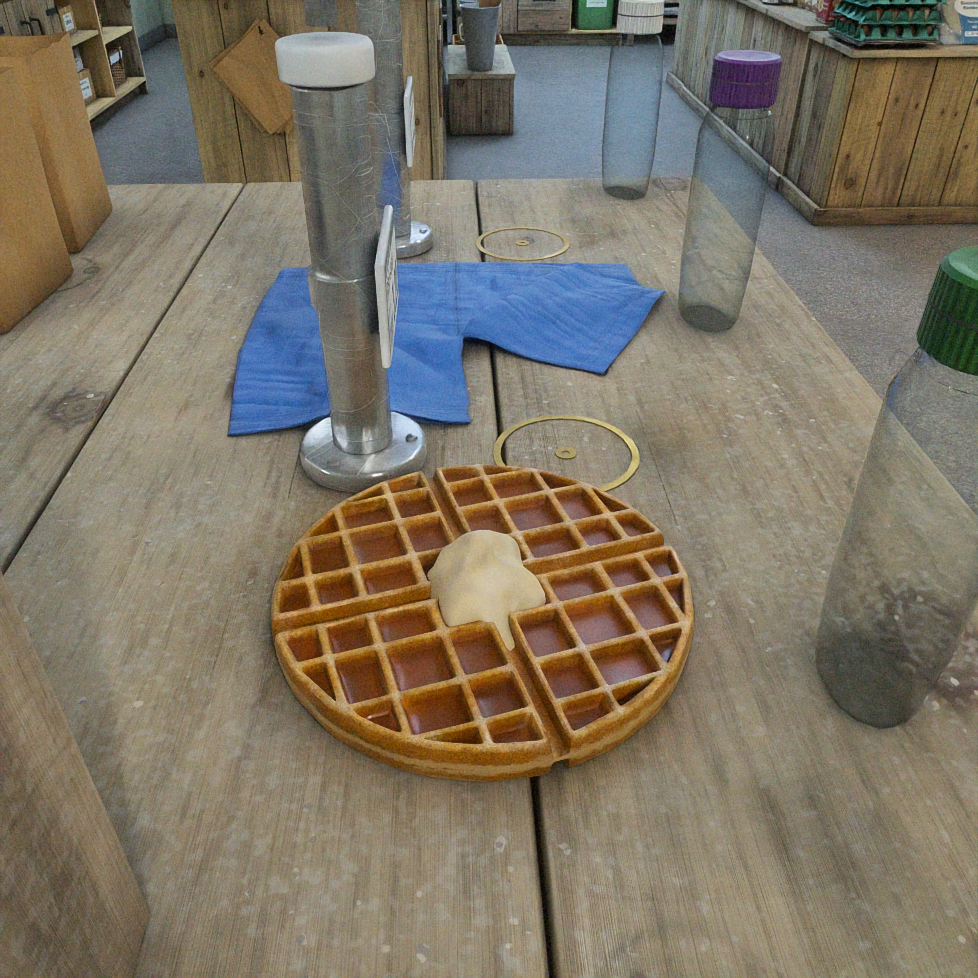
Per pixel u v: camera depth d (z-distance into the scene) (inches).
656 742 12.50
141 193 33.56
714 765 12.18
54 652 13.96
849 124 126.81
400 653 13.22
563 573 14.53
